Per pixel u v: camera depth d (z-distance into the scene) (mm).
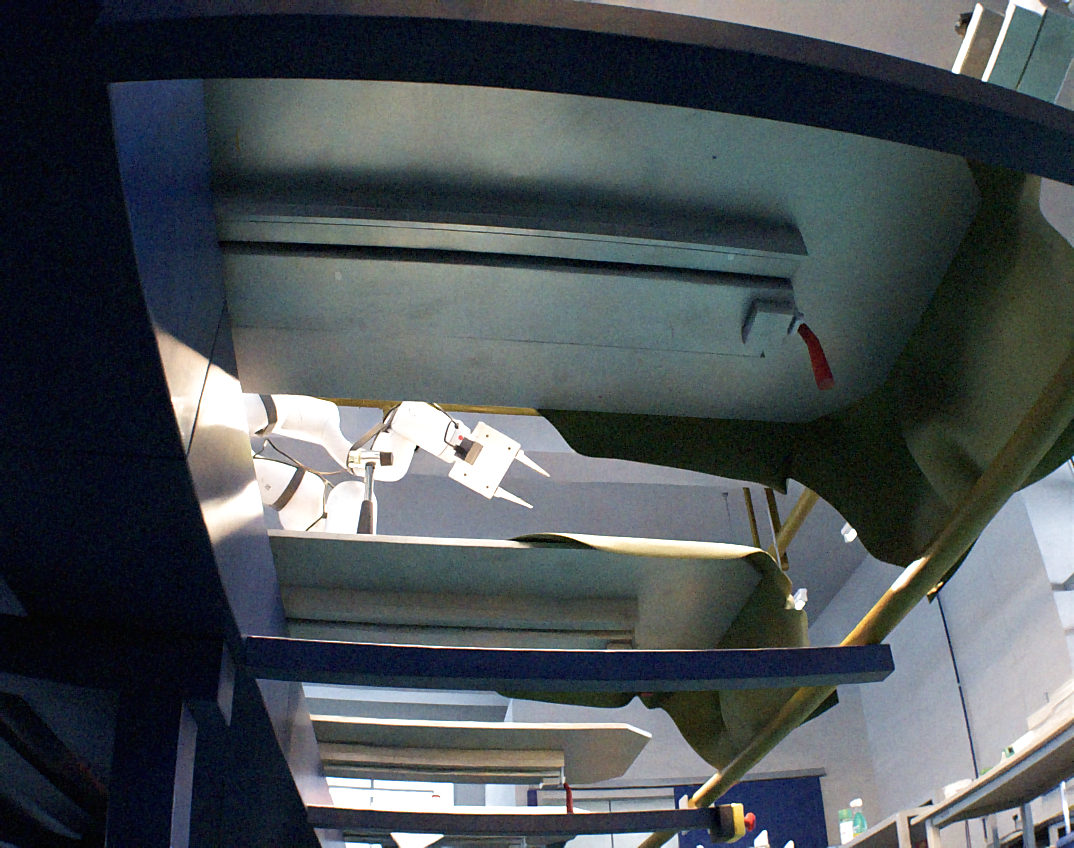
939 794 5872
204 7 416
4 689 961
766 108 470
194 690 952
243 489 995
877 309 997
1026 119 467
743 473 1125
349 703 10145
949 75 479
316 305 890
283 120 782
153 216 584
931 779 6392
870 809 7138
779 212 888
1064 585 5258
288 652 1022
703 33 451
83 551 845
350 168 830
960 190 861
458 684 1048
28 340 611
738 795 7090
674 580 1463
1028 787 2988
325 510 1834
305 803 1590
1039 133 473
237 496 961
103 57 418
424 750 2062
